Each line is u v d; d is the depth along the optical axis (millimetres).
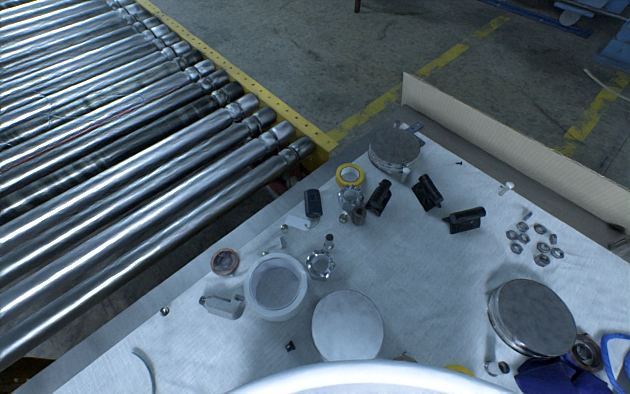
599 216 563
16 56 924
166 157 702
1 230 568
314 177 632
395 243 541
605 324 457
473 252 528
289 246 541
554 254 517
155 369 432
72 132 739
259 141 695
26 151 699
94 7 1143
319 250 535
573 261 516
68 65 899
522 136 557
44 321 475
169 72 888
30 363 694
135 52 935
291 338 453
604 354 418
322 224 566
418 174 631
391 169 620
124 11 1098
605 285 491
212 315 474
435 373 116
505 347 442
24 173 658
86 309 506
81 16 1081
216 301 462
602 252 524
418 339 450
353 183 596
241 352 443
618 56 2245
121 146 698
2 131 761
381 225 562
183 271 518
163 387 420
